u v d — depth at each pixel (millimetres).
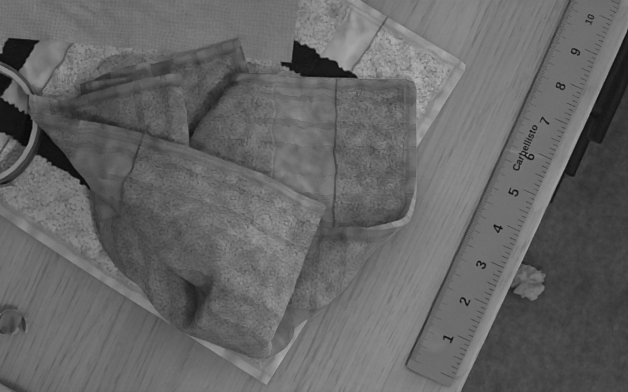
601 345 1797
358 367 906
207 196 889
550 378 1792
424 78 934
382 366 906
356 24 941
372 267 917
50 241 920
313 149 921
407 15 946
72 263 921
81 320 915
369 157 921
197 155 897
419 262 917
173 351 910
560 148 928
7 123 934
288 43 938
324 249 895
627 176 1835
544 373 1793
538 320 1805
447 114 933
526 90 935
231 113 914
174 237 875
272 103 921
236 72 932
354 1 944
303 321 897
